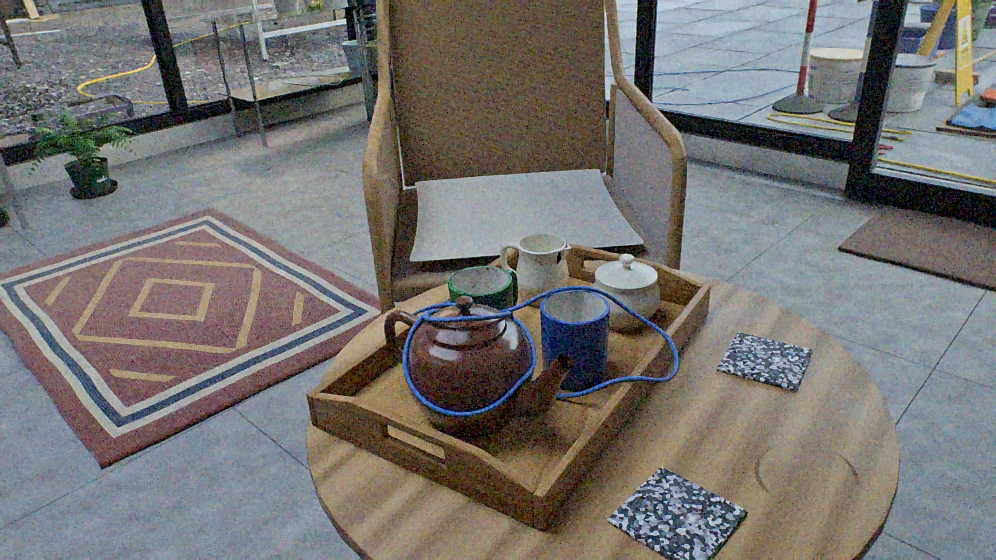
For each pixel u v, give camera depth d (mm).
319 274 2303
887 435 767
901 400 1630
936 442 1503
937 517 1326
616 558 640
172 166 3408
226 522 1393
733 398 834
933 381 1687
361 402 757
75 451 1600
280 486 1474
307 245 2532
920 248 2288
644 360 833
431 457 726
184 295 2226
